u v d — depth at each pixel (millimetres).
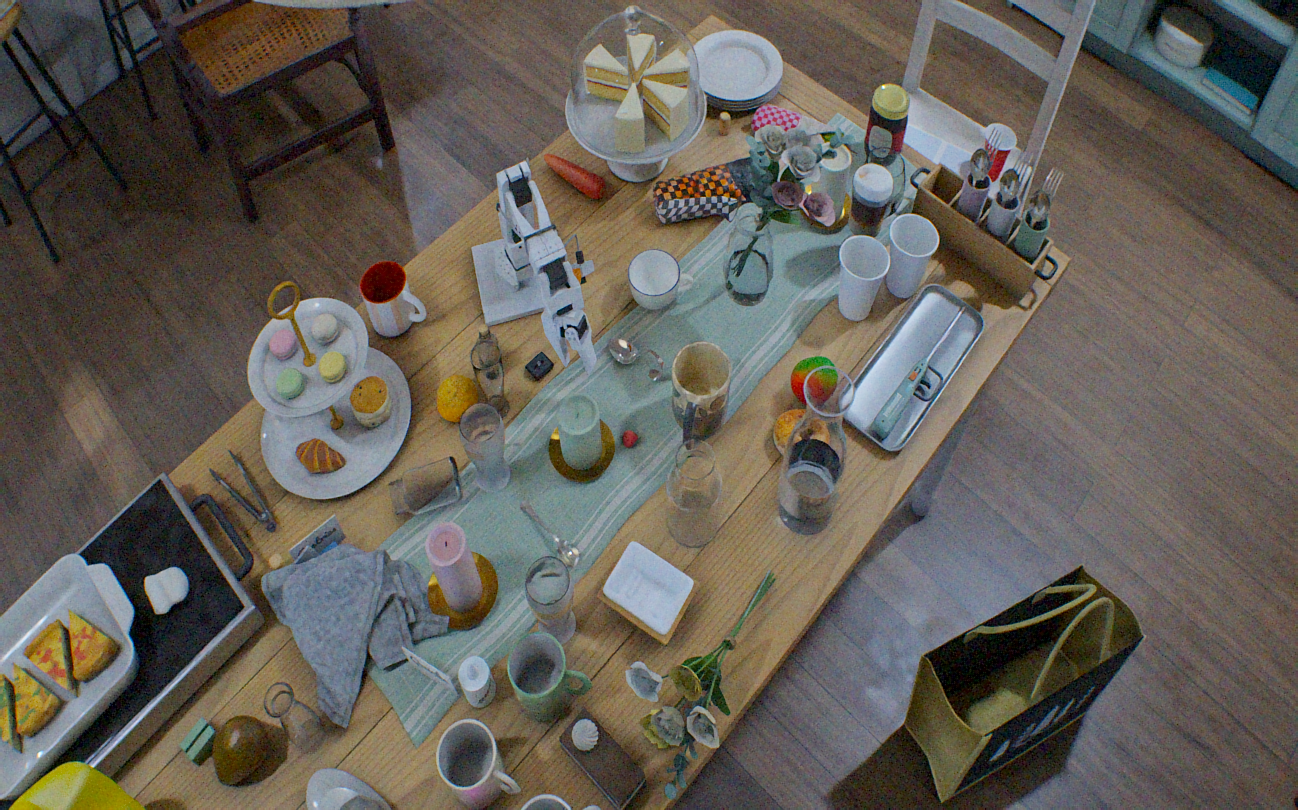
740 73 1934
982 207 1667
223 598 1321
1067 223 2792
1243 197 2861
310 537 1368
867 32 3253
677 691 1319
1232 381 2495
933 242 1604
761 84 1898
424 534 1443
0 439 2440
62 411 2485
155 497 1405
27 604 1273
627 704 1310
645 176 1812
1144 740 2007
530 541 1436
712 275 1695
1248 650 2103
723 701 1238
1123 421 2433
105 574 1284
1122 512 2297
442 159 2947
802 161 1406
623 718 1300
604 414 1550
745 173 1736
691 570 1411
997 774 1983
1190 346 2557
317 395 1385
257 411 1561
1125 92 3110
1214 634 2127
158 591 1281
